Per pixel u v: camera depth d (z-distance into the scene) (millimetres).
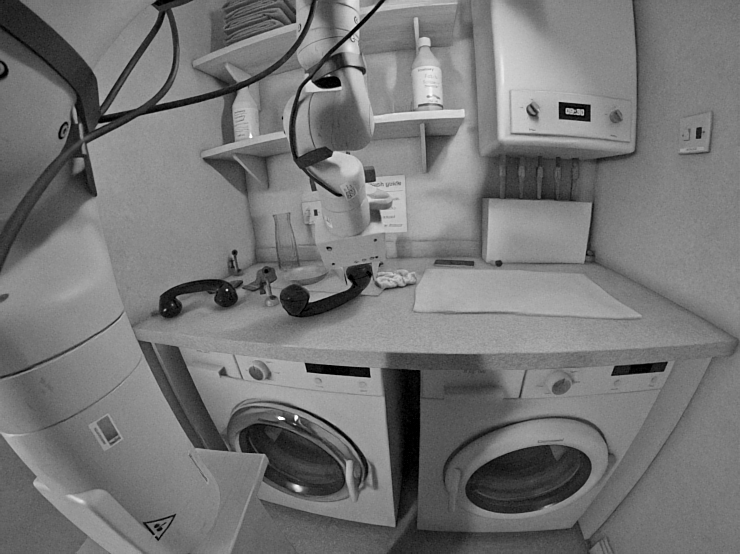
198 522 139
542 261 837
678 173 441
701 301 403
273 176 984
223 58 645
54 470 75
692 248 425
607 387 468
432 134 820
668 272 502
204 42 665
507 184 865
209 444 753
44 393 72
